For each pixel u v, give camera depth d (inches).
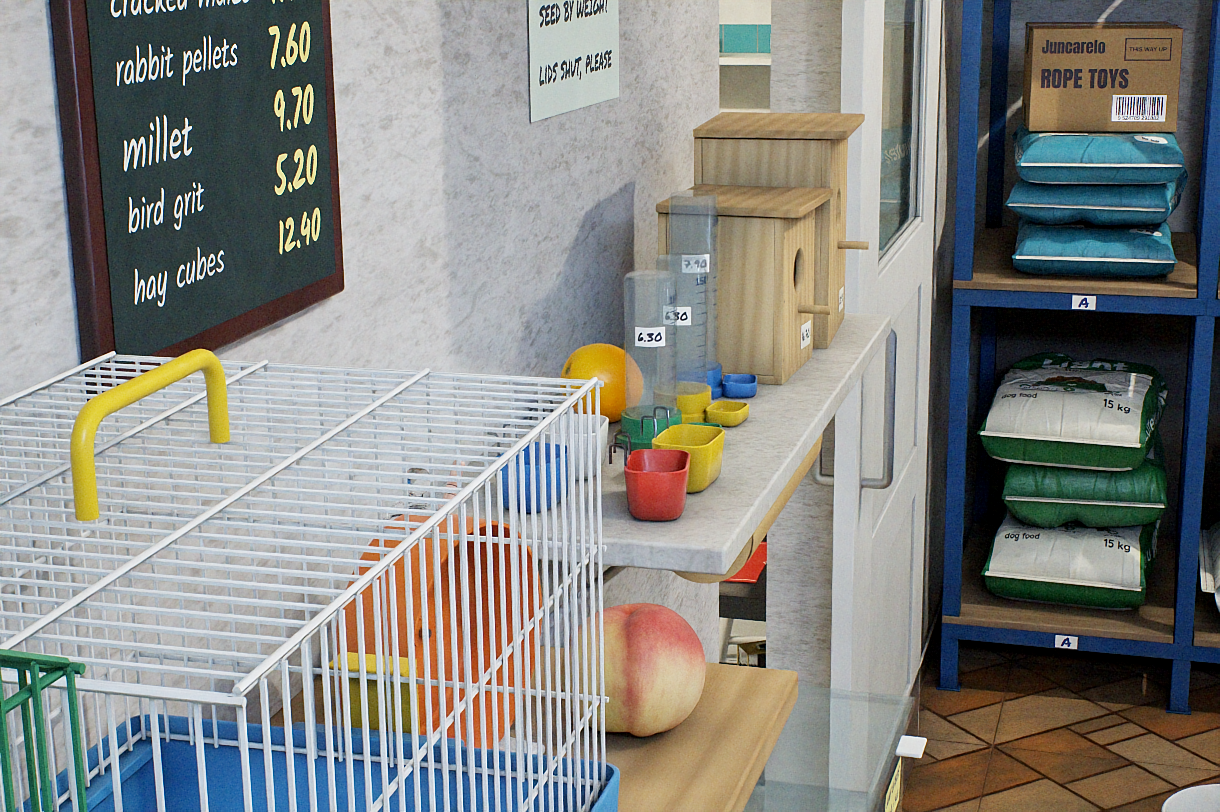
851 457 120.39
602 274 70.23
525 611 29.53
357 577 23.47
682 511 51.64
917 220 144.98
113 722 20.49
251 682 20.18
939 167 170.37
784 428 60.65
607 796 33.81
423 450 54.06
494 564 43.16
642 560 50.21
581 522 32.38
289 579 46.11
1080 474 175.88
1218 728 169.78
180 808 37.61
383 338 50.79
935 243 170.98
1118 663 184.44
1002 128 192.32
